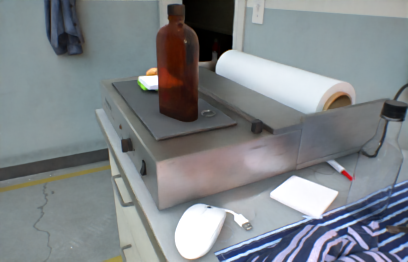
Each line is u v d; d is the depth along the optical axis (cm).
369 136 69.7
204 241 42.3
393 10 72.3
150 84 75.2
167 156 48.3
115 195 107.5
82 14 200.7
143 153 53.3
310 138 60.7
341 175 63.4
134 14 215.1
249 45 126.5
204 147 51.3
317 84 66.9
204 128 56.9
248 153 54.6
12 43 189.7
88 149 237.7
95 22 206.0
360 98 84.1
